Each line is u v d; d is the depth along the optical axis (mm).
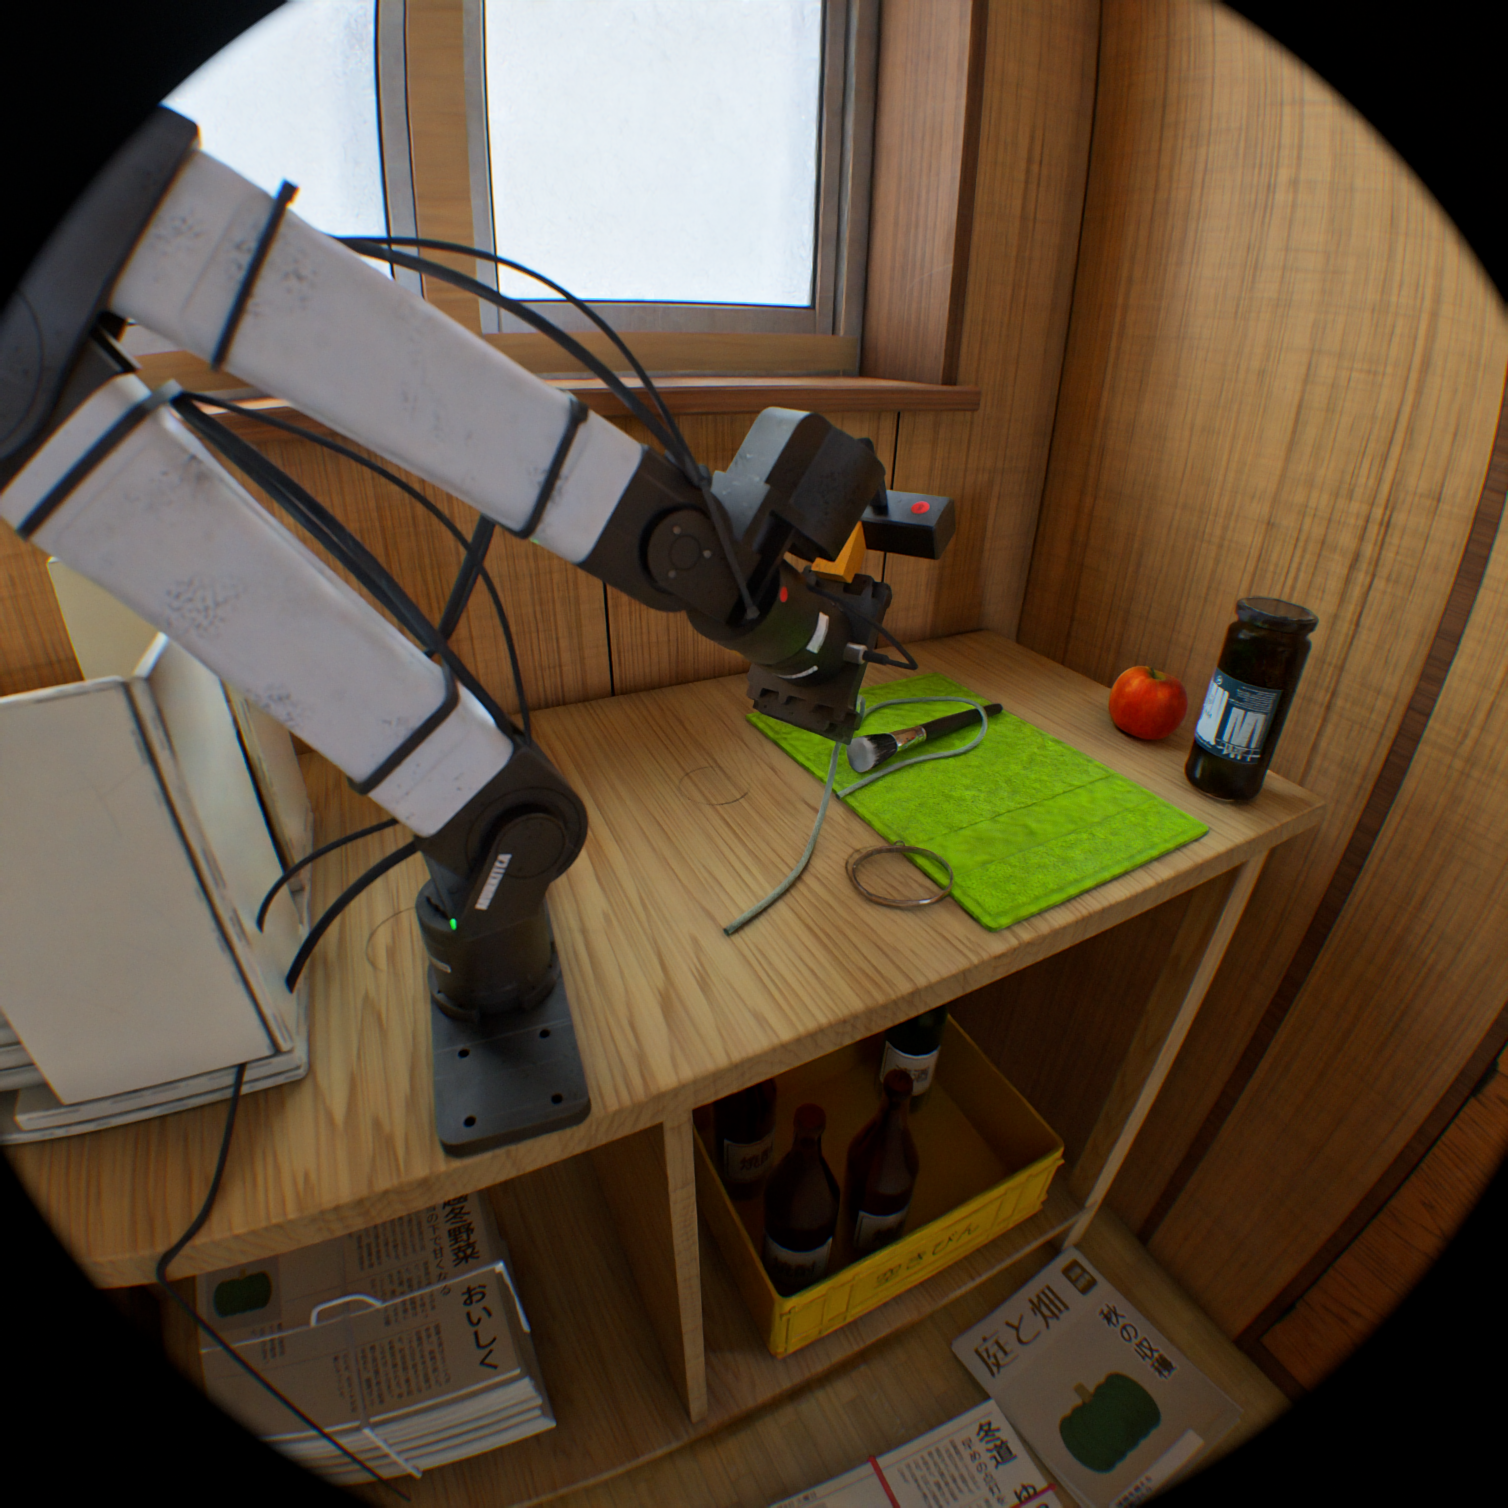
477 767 313
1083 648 875
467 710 309
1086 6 634
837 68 717
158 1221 273
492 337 681
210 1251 273
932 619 894
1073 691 773
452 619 344
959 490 828
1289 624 510
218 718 331
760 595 368
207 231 191
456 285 277
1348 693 610
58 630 503
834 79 721
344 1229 301
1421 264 471
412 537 600
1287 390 602
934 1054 939
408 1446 556
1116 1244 943
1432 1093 576
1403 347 506
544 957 391
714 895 480
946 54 627
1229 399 653
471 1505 578
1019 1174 786
